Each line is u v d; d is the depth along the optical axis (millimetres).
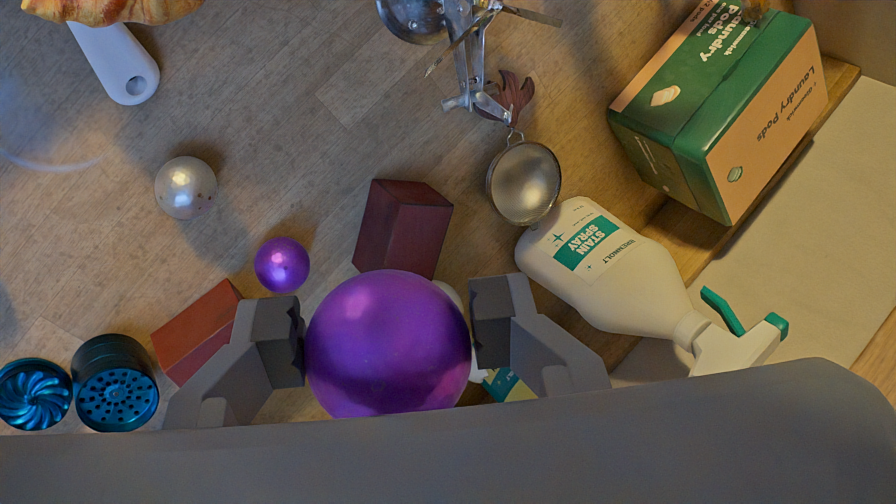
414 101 510
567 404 120
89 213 407
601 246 593
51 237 398
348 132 491
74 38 352
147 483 107
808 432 110
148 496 105
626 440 112
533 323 148
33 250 394
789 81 566
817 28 724
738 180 589
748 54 563
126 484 107
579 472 108
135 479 108
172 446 114
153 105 400
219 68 414
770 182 698
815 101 609
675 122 571
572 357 138
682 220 731
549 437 113
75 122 375
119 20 310
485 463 110
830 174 678
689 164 565
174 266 461
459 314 161
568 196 657
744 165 584
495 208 566
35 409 432
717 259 699
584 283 575
